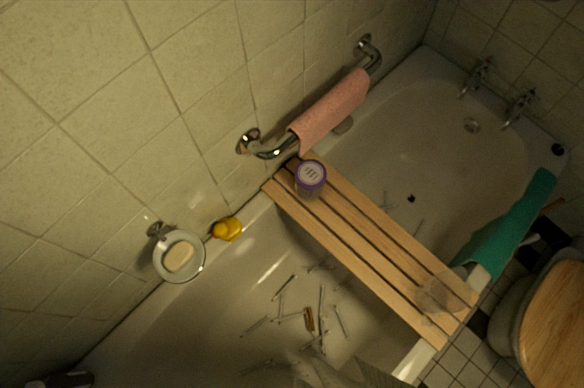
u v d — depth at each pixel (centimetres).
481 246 104.0
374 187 154.9
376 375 73.7
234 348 131.6
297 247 145.4
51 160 45.2
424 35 133.1
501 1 100.0
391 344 112.3
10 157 39.8
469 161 141.7
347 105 91.7
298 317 135.9
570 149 116.9
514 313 121.8
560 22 91.0
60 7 33.1
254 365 129.3
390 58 121.0
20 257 51.8
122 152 55.3
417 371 91.7
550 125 116.8
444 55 131.8
